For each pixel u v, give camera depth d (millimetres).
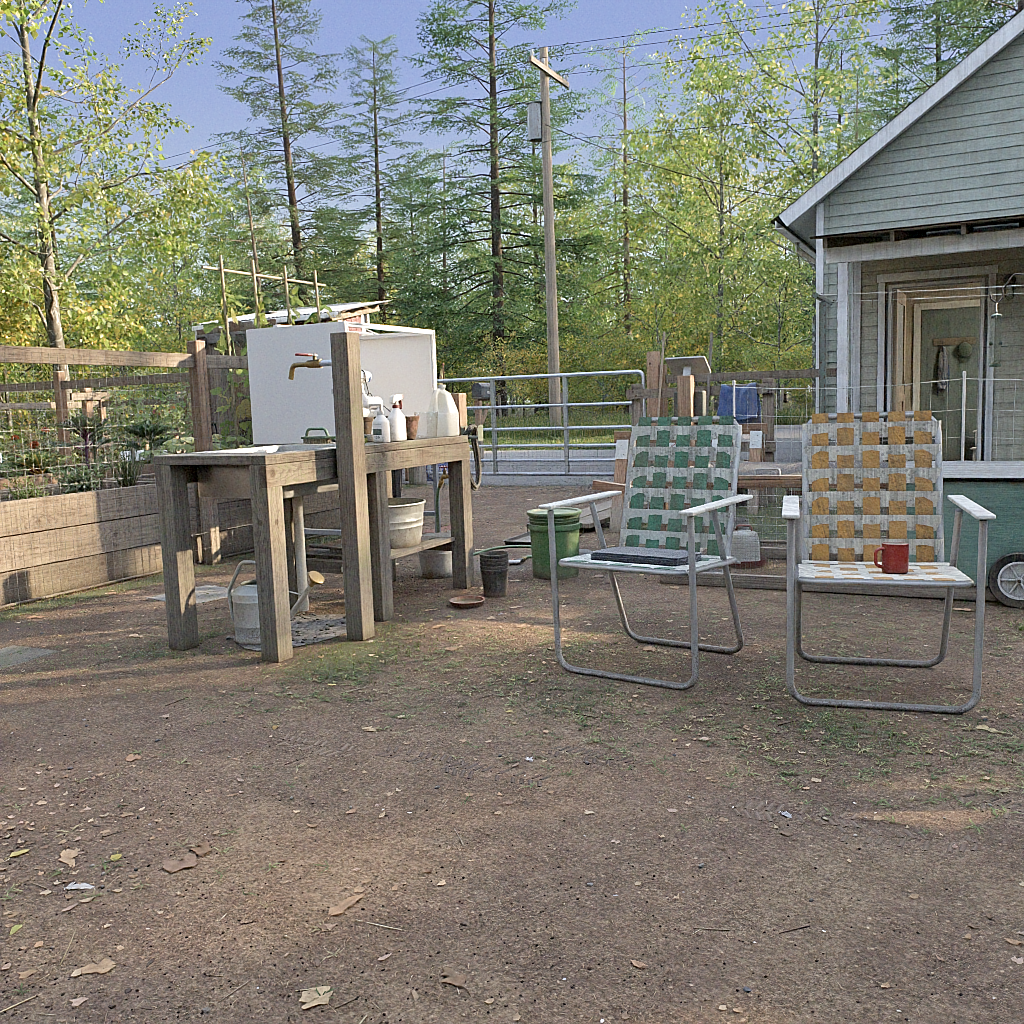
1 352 4742
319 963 1662
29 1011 1557
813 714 2858
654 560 3224
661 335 40575
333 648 3841
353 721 2947
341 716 2999
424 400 6713
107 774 2579
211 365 6038
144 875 2006
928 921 1730
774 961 1626
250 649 3863
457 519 4961
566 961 1648
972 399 12049
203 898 1903
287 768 2580
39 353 4934
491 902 1851
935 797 2254
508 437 22777
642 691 3134
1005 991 1521
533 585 5021
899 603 4302
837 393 8487
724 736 2692
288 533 4490
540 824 2186
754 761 2515
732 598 3406
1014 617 3968
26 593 5030
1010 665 3292
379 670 3498
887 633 3782
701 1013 1496
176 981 1627
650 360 9999
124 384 9115
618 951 1672
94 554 5414
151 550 5785
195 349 5890
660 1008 1512
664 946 1682
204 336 8416
